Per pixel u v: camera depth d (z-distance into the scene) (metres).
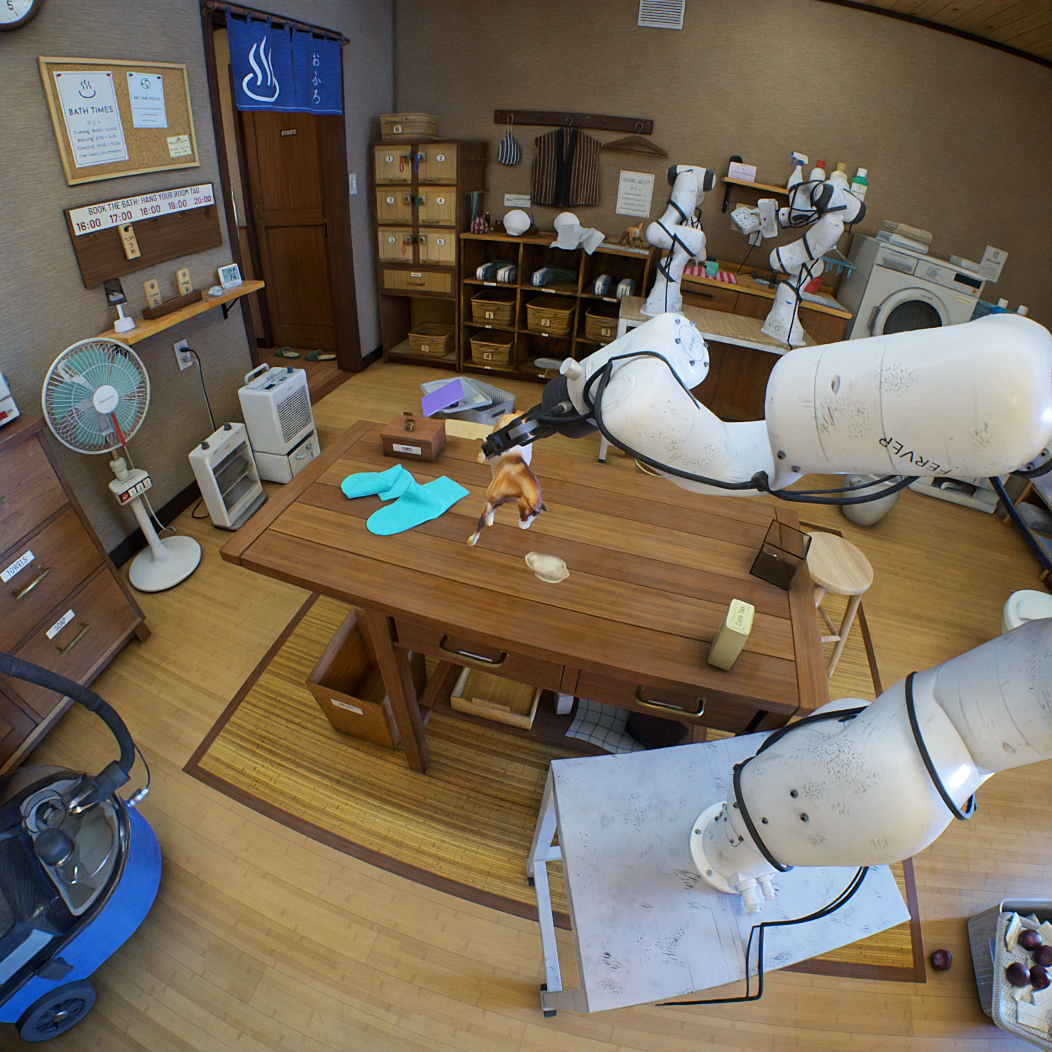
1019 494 2.324
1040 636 0.206
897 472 0.254
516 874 1.068
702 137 2.298
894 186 2.125
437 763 1.281
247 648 1.497
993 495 2.408
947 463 0.218
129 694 1.300
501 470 0.611
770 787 0.322
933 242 2.222
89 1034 0.638
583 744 1.148
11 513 0.933
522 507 0.576
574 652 0.712
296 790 1.170
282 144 2.565
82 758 1.113
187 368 1.833
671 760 0.658
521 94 2.378
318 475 1.002
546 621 0.753
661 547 0.898
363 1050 0.736
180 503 1.969
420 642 0.850
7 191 0.929
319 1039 0.739
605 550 0.883
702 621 0.768
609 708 1.228
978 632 1.724
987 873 1.001
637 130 2.354
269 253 3.078
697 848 0.552
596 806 0.604
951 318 2.068
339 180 2.387
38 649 1.052
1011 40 1.419
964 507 2.487
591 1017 0.823
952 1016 0.748
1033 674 0.205
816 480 2.533
